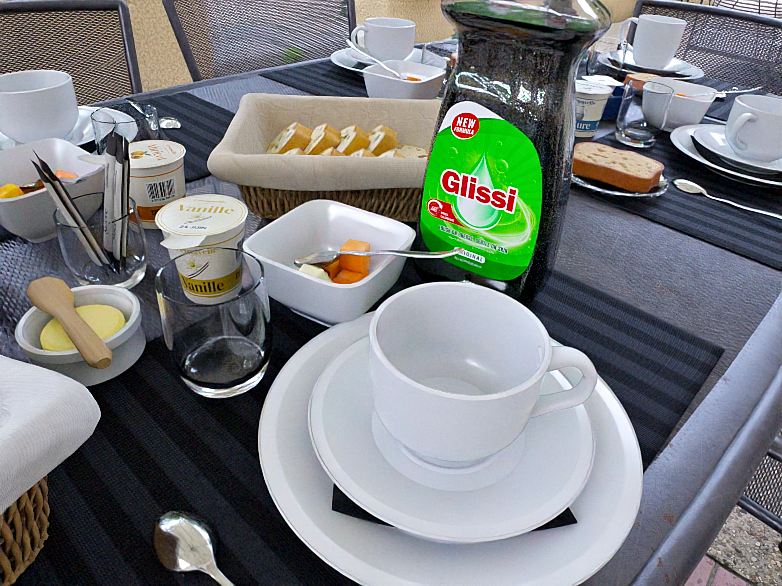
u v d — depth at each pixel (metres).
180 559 0.258
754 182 0.662
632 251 0.535
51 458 0.220
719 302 0.471
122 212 0.414
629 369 0.393
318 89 0.907
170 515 0.275
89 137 0.630
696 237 0.564
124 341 0.350
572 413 0.316
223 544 0.272
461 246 0.428
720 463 0.331
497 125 0.366
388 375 0.260
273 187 0.499
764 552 1.071
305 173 0.491
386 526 0.276
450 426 0.256
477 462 0.300
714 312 0.460
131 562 0.261
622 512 0.273
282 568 0.264
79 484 0.293
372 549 0.256
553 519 0.275
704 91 0.845
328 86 0.924
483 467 0.298
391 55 0.967
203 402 0.347
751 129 0.672
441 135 0.394
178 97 0.839
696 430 0.351
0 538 0.230
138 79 1.087
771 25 1.374
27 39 1.007
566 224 0.572
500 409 0.252
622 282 0.488
